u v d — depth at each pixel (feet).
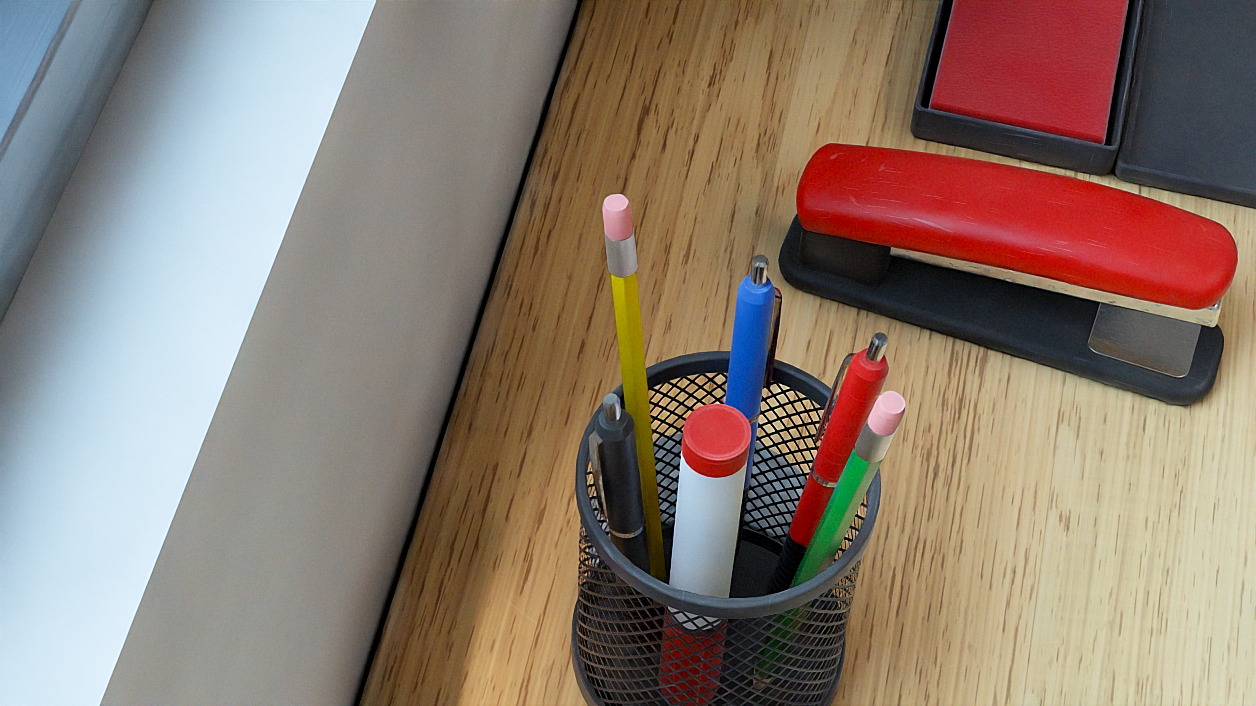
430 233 2.178
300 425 1.806
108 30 1.684
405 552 2.371
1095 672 2.277
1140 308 2.411
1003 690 2.261
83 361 1.574
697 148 2.663
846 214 2.429
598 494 1.967
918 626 2.300
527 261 2.556
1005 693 2.260
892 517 2.375
